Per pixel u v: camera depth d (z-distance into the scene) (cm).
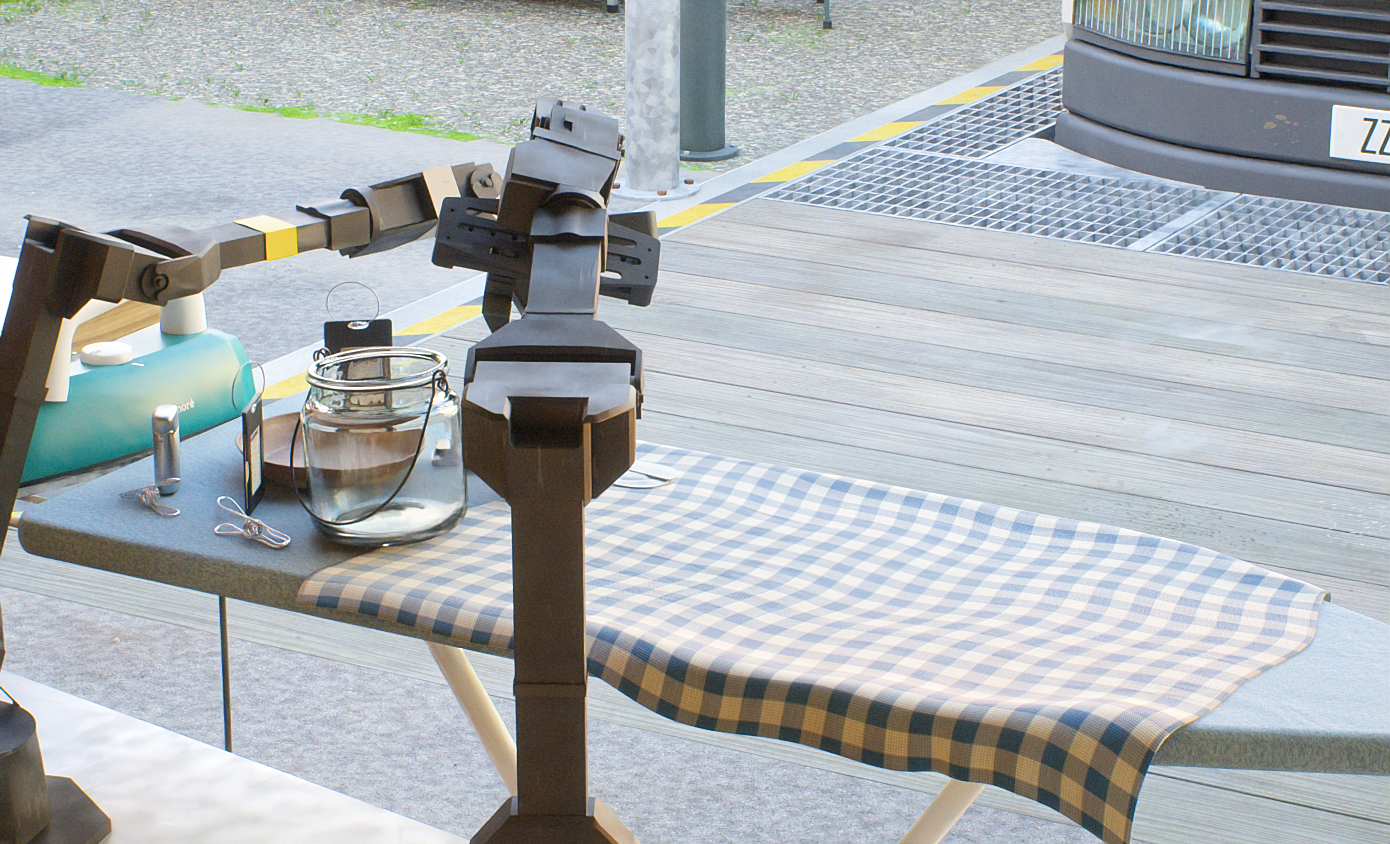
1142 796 418.8
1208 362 599.2
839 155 750.1
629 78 708.1
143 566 242.2
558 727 195.6
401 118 782.9
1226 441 555.6
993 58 854.4
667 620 227.9
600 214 209.3
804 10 914.5
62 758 252.9
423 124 777.0
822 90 816.0
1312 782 423.4
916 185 728.6
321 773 423.4
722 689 219.0
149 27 877.9
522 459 188.4
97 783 248.6
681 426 561.3
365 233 247.8
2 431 232.7
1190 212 703.0
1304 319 626.3
